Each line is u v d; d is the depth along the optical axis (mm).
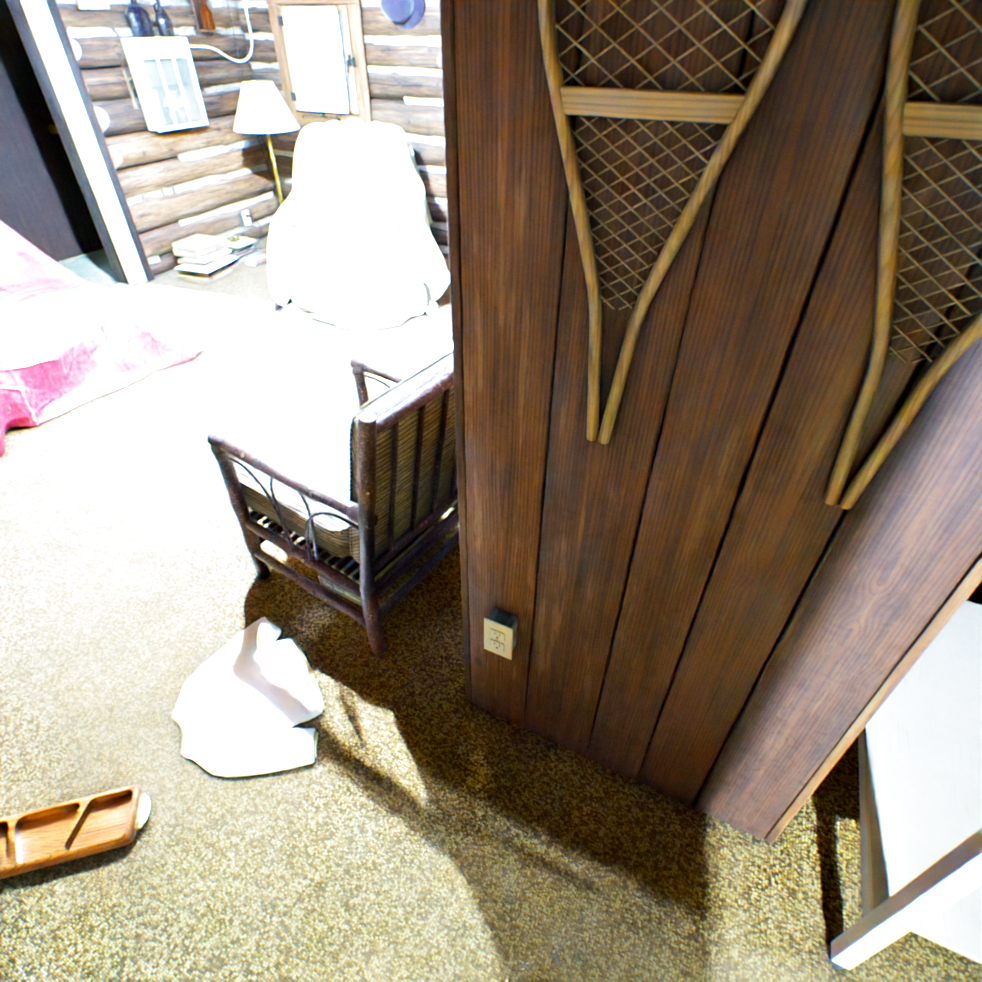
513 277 852
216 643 1802
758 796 1283
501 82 714
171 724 1593
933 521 773
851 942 1115
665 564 1027
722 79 615
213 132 4468
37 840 1354
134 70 3794
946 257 614
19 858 1315
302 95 4438
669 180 690
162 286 4212
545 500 1074
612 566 1091
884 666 939
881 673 950
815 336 713
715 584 1002
